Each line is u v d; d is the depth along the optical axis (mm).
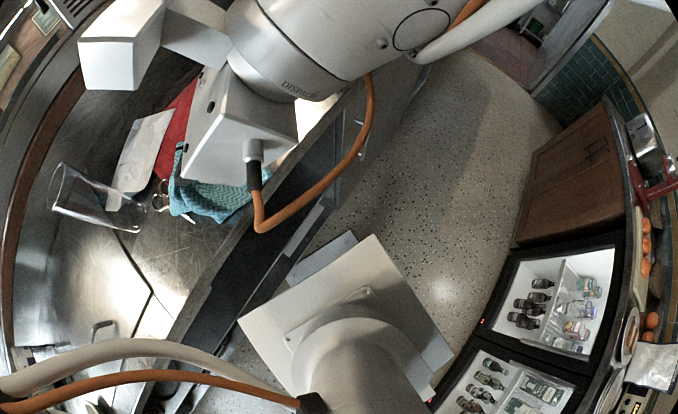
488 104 1415
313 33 60
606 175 435
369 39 63
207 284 254
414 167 1248
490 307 921
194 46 67
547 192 877
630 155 318
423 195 1204
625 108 474
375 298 249
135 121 297
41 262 198
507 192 1213
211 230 246
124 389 170
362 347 154
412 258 1114
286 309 250
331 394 93
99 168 276
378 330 176
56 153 195
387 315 243
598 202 463
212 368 62
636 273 190
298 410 69
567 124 1325
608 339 201
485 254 1111
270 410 880
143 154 273
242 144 100
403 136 1304
